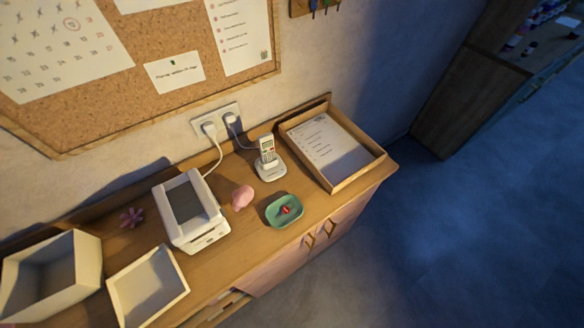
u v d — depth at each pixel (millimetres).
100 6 395
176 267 614
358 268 1463
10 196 537
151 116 586
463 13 1171
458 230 1608
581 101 2388
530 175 1869
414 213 1676
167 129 653
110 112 523
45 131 477
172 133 672
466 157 1967
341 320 1308
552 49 1359
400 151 1997
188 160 765
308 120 944
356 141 883
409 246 1543
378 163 822
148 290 601
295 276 1434
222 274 626
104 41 430
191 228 568
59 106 460
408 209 1693
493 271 1460
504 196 1760
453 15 1127
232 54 594
